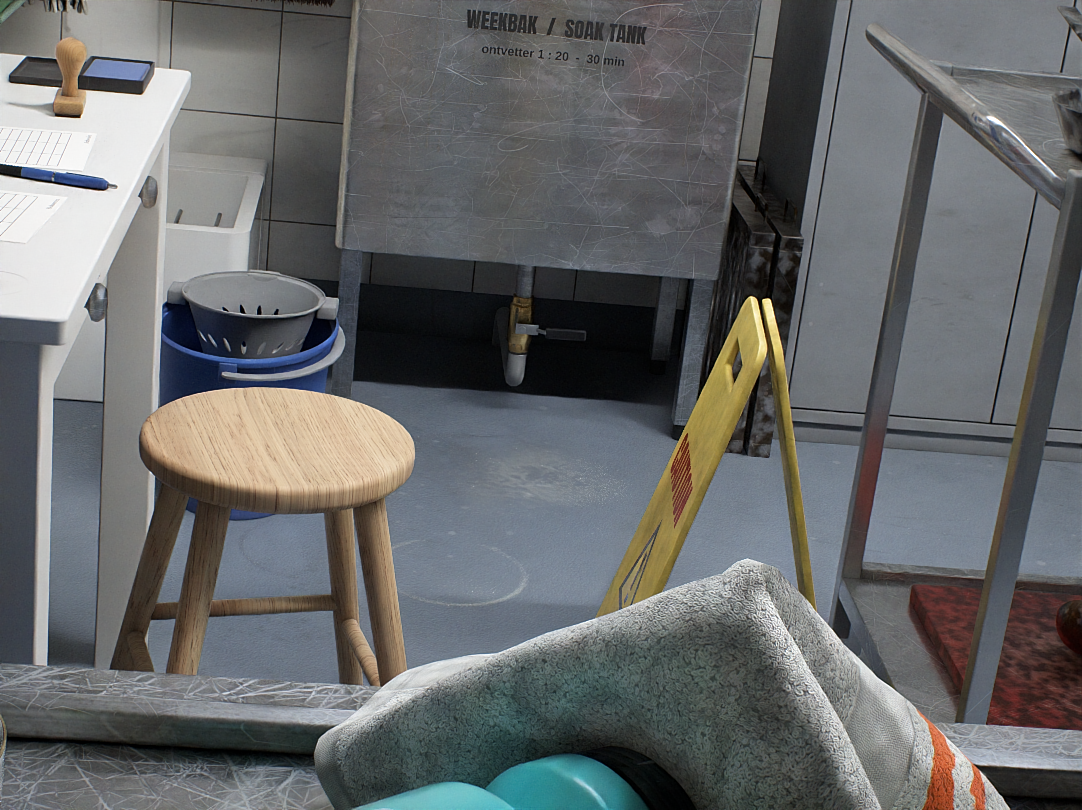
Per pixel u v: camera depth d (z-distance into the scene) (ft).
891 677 7.461
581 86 10.555
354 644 7.517
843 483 11.036
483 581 9.363
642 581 7.180
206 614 6.654
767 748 1.705
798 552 7.029
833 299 11.253
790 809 1.694
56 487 9.843
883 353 7.933
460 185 10.704
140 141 6.430
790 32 11.761
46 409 4.962
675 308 12.259
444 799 1.632
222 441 6.806
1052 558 10.360
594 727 1.811
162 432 6.805
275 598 7.581
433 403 11.520
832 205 11.054
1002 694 7.285
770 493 10.782
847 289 11.237
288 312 10.321
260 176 11.826
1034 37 10.790
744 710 1.714
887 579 8.293
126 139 6.435
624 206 10.807
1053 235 11.204
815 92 10.981
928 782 1.887
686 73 10.567
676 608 1.762
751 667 1.721
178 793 2.029
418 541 9.706
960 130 10.949
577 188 10.753
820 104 10.846
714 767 1.723
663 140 10.690
